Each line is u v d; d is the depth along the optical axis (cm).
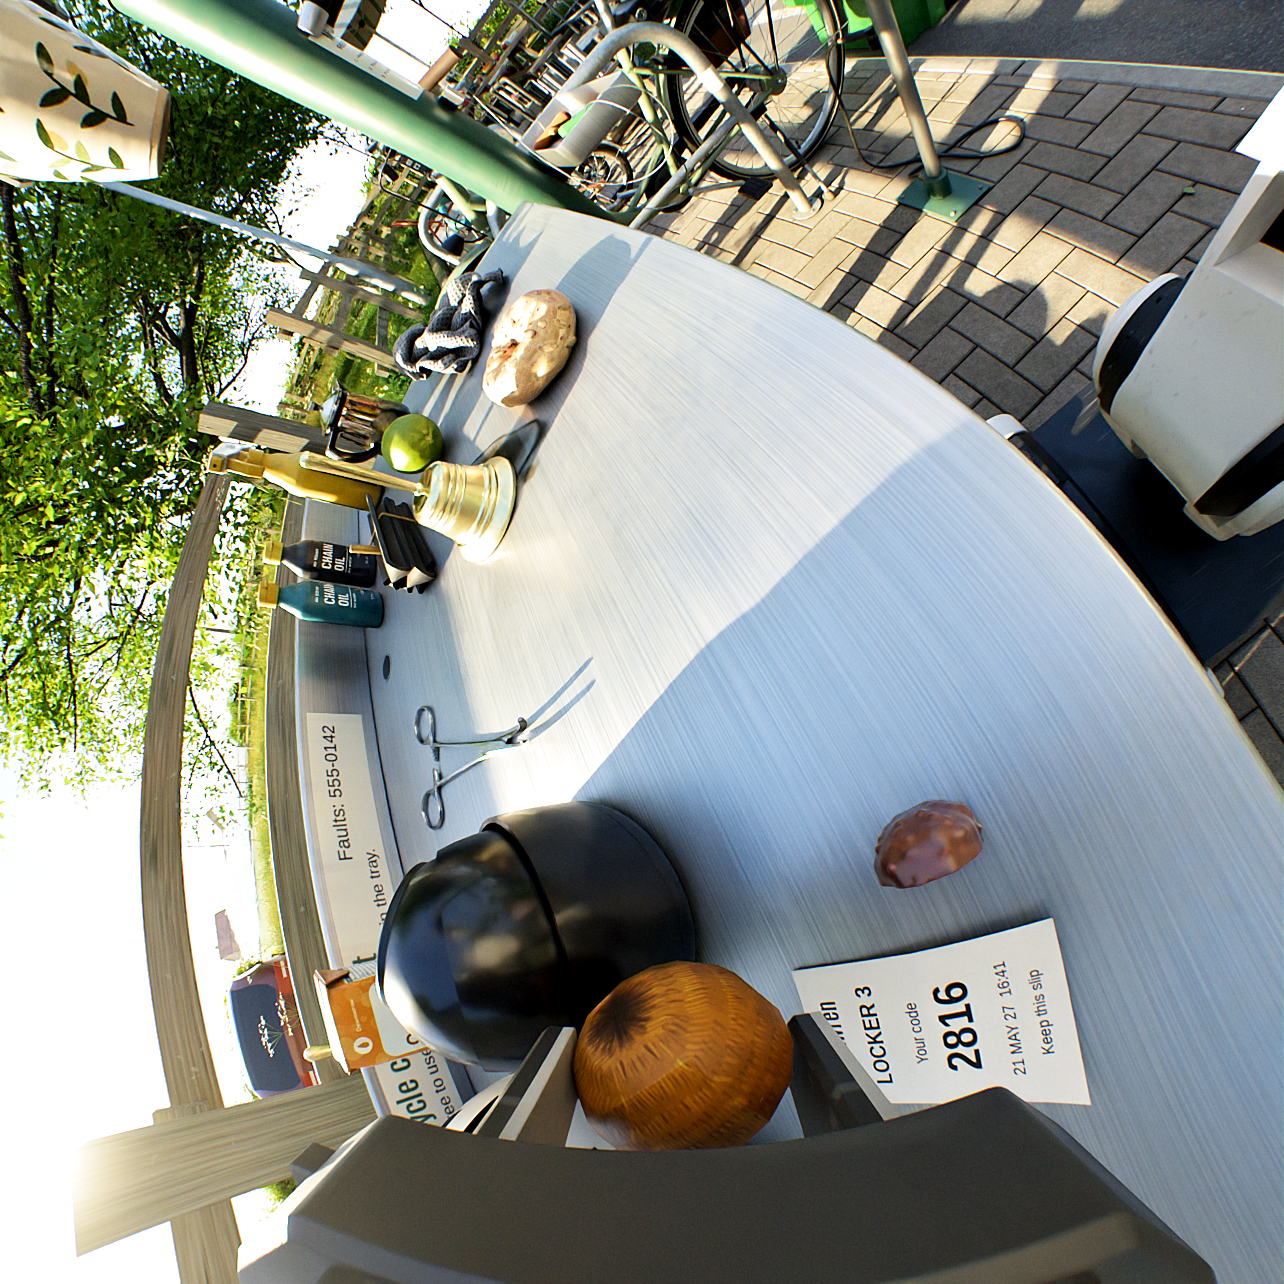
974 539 10.2
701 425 17.7
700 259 18.2
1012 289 59.1
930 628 11.1
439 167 41.8
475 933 11.6
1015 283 58.3
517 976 11.2
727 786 15.5
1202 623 31.6
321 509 57.6
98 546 262.9
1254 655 31.0
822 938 12.2
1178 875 5.2
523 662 25.3
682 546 18.0
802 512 14.3
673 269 19.5
